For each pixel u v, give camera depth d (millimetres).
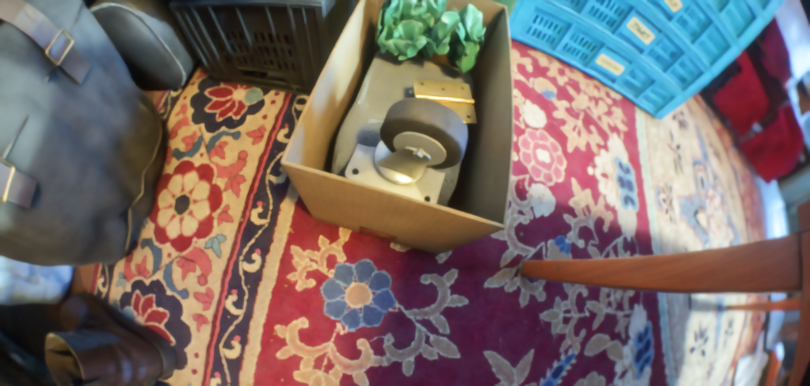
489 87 321
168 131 463
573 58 488
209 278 379
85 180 236
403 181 278
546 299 355
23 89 136
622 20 323
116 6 269
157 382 319
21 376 182
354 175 291
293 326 358
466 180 340
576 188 413
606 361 305
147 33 327
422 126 202
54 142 185
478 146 322
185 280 377
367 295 370
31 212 164
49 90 169
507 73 260
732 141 477
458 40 301
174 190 424
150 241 396
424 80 332
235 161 438
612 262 207
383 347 347
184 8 316
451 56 341
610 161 430
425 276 377
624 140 448
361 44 360
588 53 451
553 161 430
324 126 308
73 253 230
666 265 135
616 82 463
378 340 350
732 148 461
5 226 130
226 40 381
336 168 317
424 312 361
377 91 350
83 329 249
